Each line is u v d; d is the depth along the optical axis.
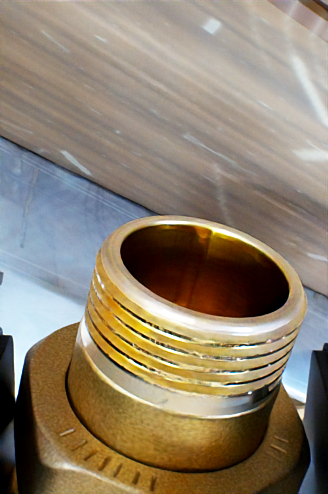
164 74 0.157
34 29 0.153
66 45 0.155
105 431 0.122
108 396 0.119
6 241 0.163
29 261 0.163
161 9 0.145
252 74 0.154
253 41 0.148
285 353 0.119
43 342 0.140
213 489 0.119
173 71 0.156
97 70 0.159
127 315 0.114
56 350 0.138
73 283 0.166
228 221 0.189
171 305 0.111
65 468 0.117
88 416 0.124
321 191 0.177
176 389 0.114
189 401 0.115
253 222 0.188
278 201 0.181
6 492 0.141
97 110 0.167
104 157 0.178
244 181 0.178
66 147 0.177
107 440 0.122
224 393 0.115
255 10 0.143
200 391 0.114
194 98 0.161
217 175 0.177
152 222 0.132
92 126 0.171
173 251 0.137
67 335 0.143
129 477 0.117
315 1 0.142
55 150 0.179
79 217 0.176
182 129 0.168
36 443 0.121
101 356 0.119
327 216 0.183
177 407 0.115
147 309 0.112
